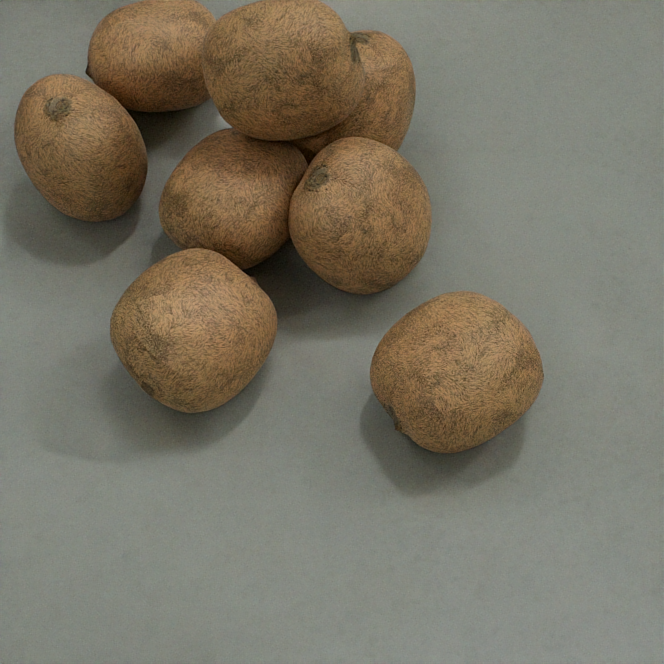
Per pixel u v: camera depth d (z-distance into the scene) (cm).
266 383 51.6
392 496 49.1
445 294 49.4
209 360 48.3
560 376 51.7
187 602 47.1
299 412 51.0
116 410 51.1
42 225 55.6
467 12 61.6
